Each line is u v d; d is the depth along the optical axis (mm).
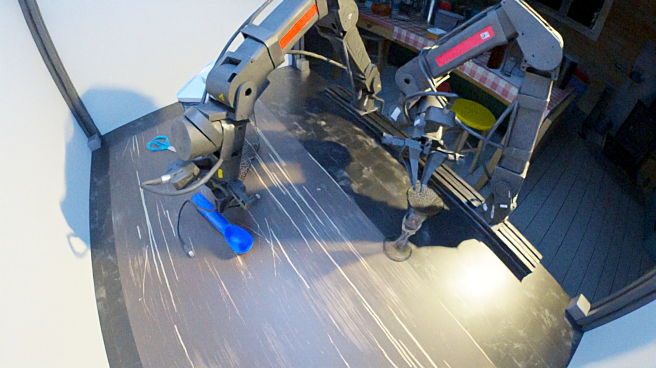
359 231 538
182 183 375
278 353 387
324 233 534
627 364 182
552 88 1093
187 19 683
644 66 1472
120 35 590
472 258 495
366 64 597
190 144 323
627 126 1759
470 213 551
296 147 696
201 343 389
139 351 366
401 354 385
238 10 754
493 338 388
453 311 428
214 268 479
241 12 765
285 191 601
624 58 1697
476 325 407
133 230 524
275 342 399
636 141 1693
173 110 826
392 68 2667
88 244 486
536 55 266
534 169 1735
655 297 206
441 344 391
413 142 463
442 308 432
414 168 465
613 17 1570
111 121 749
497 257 494
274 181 620
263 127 751
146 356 362
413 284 464
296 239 524
